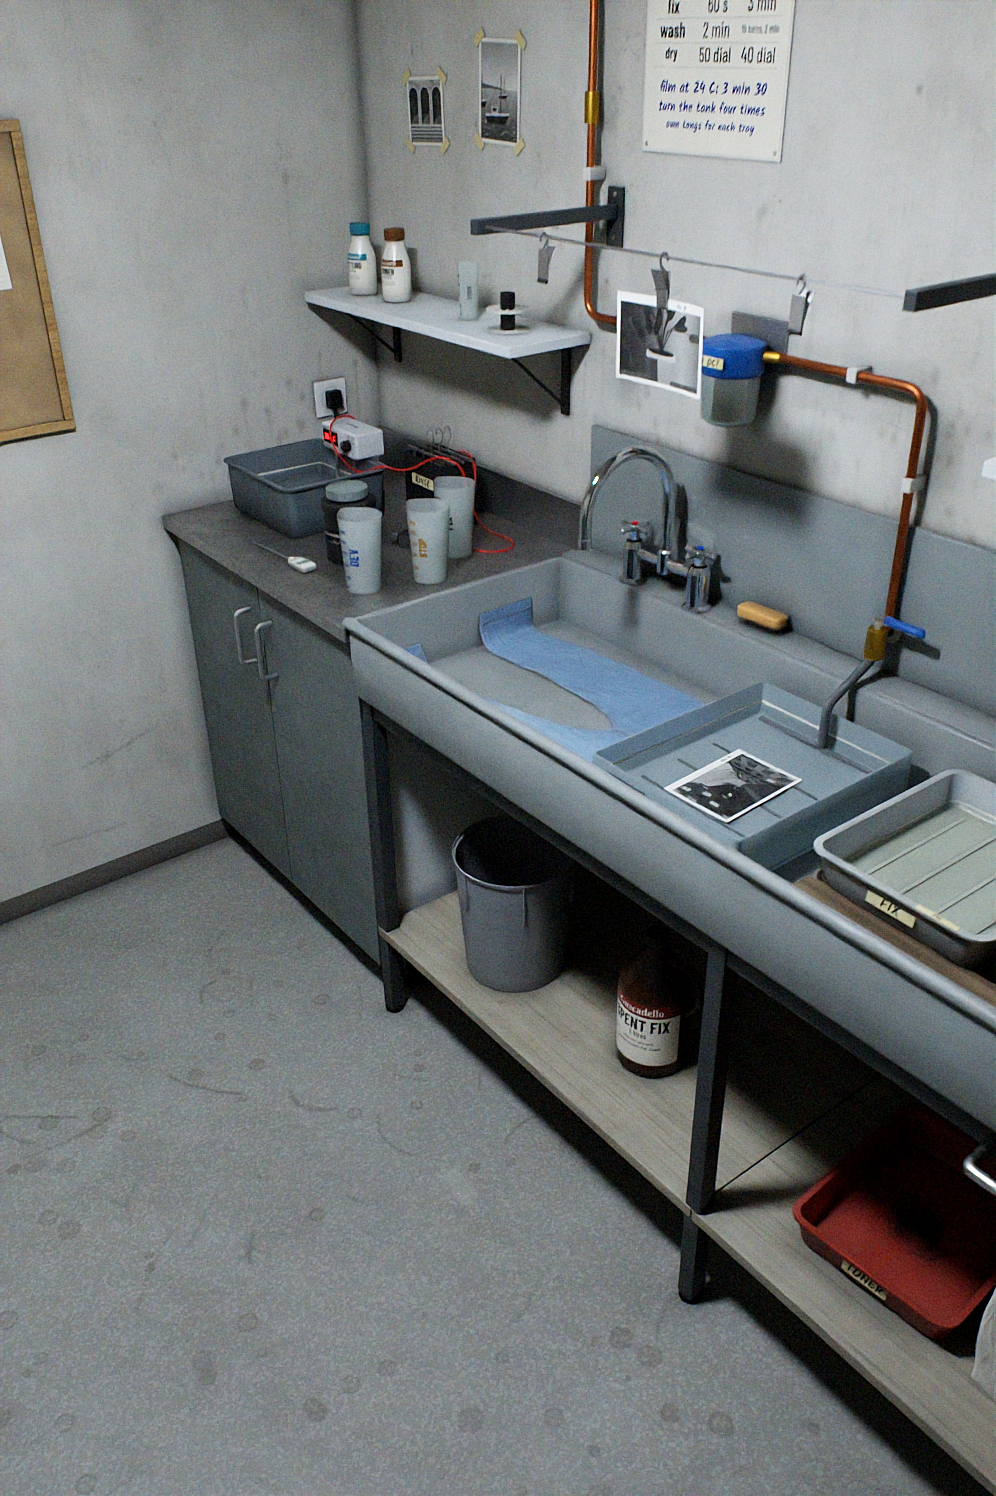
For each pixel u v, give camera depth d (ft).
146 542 9.222
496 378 8.665
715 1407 6.248
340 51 8.672
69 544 8.865
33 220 7.840
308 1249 7.091
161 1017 8.785
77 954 9.401
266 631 8.507
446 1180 7.505
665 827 5.504
